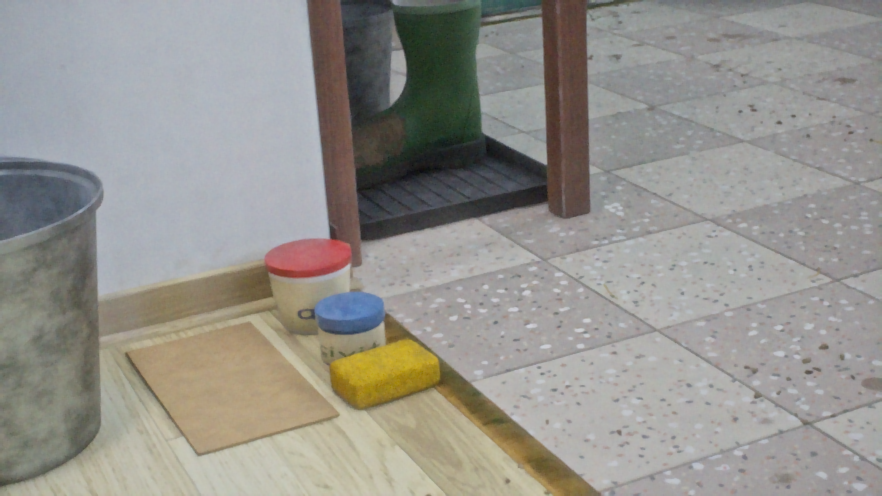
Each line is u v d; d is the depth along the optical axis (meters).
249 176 1.600
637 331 1.521
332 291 1.546
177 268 1.595
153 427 1.379
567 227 1.838
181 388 1.448
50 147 1.489
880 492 1.187
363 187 2.020
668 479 1.228
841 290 1.591
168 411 1.401
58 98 1.477
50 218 1.401
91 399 1.336
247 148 1.588
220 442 1.333
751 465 1.242
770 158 2.058
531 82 2.562
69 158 1.502
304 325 1.557
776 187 1.936
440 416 1.364
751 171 2.007
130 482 1.281
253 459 1.307
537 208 1.914
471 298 1.634
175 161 1.555
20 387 1.250
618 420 1.335
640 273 1.675
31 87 1.461
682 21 2.969
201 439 1.341
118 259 1.561
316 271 1.524
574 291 1.635
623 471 1.245
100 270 1.555
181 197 1.571
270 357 1.506
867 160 2.022
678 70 2.579
